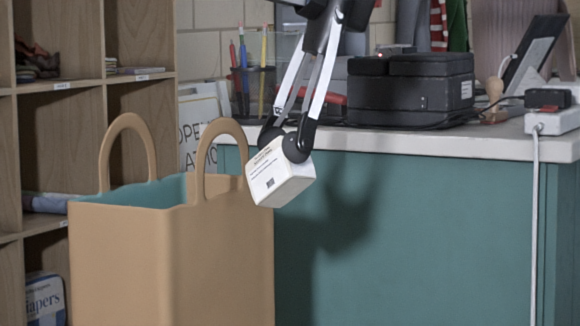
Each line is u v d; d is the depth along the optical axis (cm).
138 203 148.4
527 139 165.5
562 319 173.2
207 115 415.2
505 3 261.8
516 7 262.0
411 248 178.6
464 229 173.8
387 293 181.7
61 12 341.4
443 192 174.7
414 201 177.2
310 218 186.7
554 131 168.0
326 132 180.9
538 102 175.8
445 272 176.3
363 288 183.7
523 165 167.9
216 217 138.1
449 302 176.6
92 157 343.2
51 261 356.8
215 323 139.8
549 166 166.1
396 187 178.4
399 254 179.7
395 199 178.8
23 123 354.7
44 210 335.5
